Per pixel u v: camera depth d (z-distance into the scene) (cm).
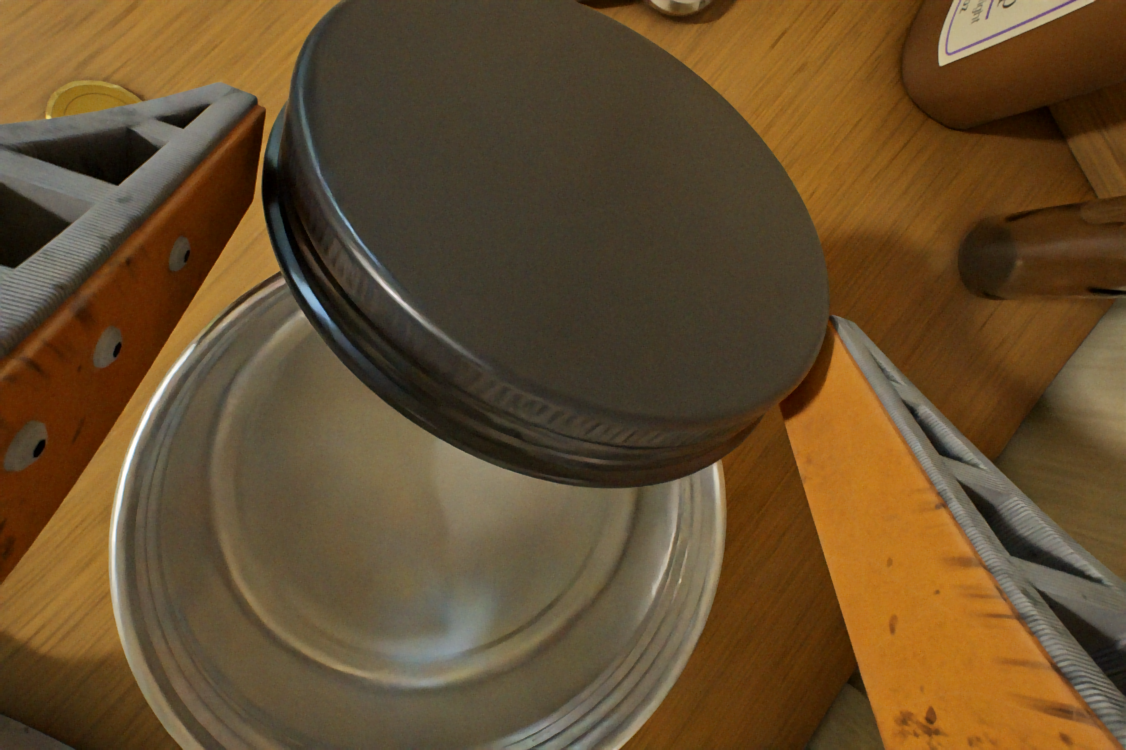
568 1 10.4
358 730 10.1
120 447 21.1
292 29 21.9
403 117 7.6
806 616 31.4
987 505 7.8
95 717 21.6
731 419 7.4
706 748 30.0
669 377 7.3
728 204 9.4
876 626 7.3
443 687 11.6
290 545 11.1
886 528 7.6
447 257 6.8
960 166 32.5
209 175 6.3
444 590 11.6
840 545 8.1
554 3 10.2
